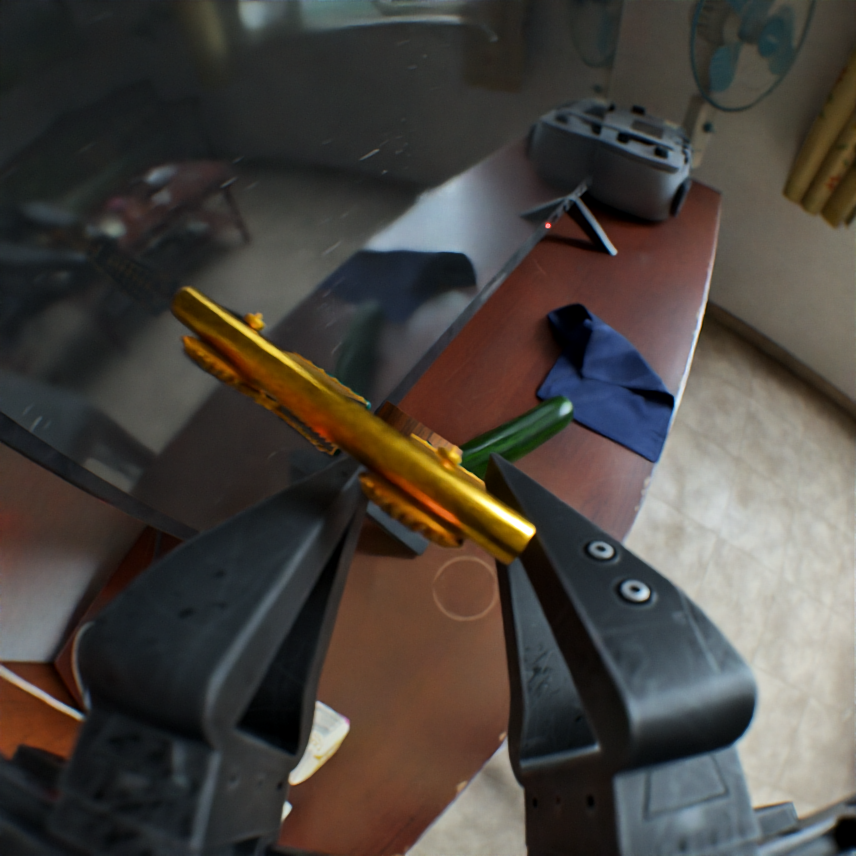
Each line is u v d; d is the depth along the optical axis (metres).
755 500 0.999
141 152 0.085
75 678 0.289
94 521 0.358
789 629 0.784
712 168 0.919
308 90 0.119
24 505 0.264
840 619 0.752
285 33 0.093
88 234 0.086
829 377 1.092
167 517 0.179
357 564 0.355
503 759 0.752
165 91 0.078
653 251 0.544
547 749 0.059
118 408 0.128
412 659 0.311
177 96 0.082
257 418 0.209
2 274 0.066
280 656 0.065
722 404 1.174
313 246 0.178
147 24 0.059
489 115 0.228
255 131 0.115
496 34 0.175
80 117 0.062
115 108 0.069
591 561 0.056
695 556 0.949
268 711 0.060
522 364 0.448
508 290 0.506
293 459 0.260
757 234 0.972
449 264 0.306
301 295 0.190
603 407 0.413
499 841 0.630
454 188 0.250
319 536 0.062
